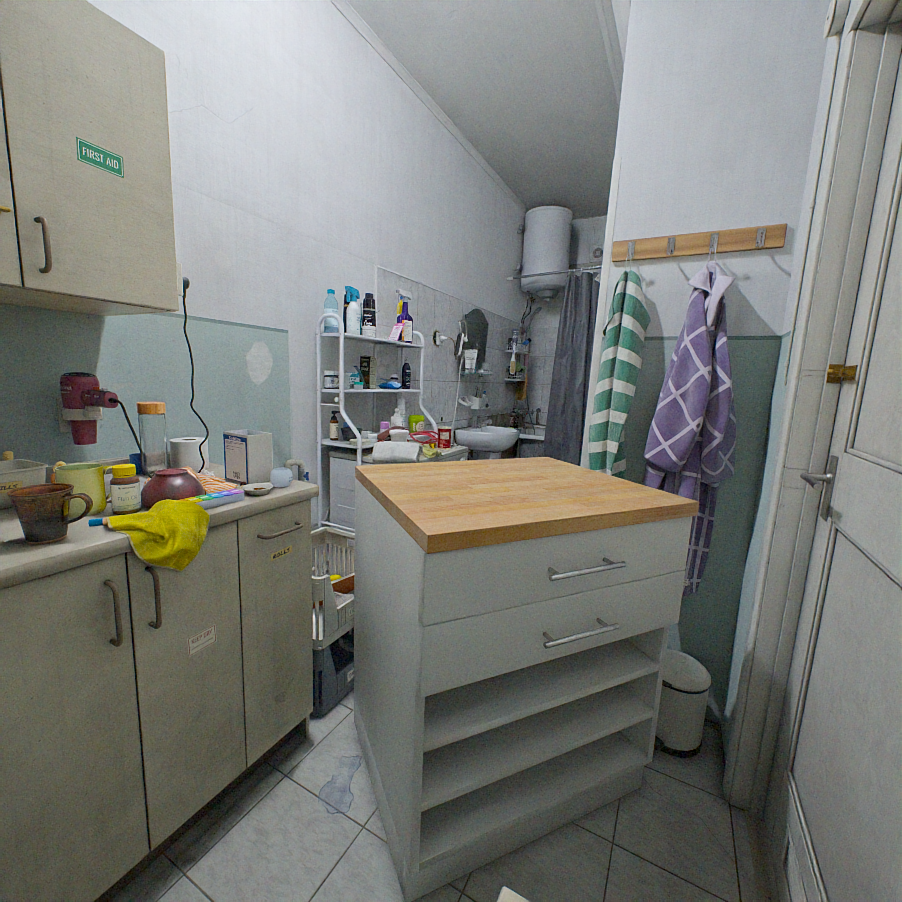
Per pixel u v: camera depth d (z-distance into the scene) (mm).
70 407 1148
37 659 769
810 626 1043
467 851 1053
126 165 971
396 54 2215
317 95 1867
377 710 1190
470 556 859
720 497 1492
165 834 1017
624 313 1491
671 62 1413
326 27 1870
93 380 1173
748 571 1415
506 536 873
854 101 975
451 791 969
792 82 1279
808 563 1115
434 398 3013
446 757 1055
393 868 1070
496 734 1130
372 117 2180
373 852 1104
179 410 1498
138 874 1031
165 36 1338
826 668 954
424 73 2345
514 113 2661
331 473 2059
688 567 1442
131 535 865
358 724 1440
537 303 4600
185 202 1442
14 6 792
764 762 1206
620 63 2197
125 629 891
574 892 1035
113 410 1324
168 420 1470
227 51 1509
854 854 741
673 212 1460
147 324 1381
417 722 900
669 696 1415
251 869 1054
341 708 1575
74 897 862
